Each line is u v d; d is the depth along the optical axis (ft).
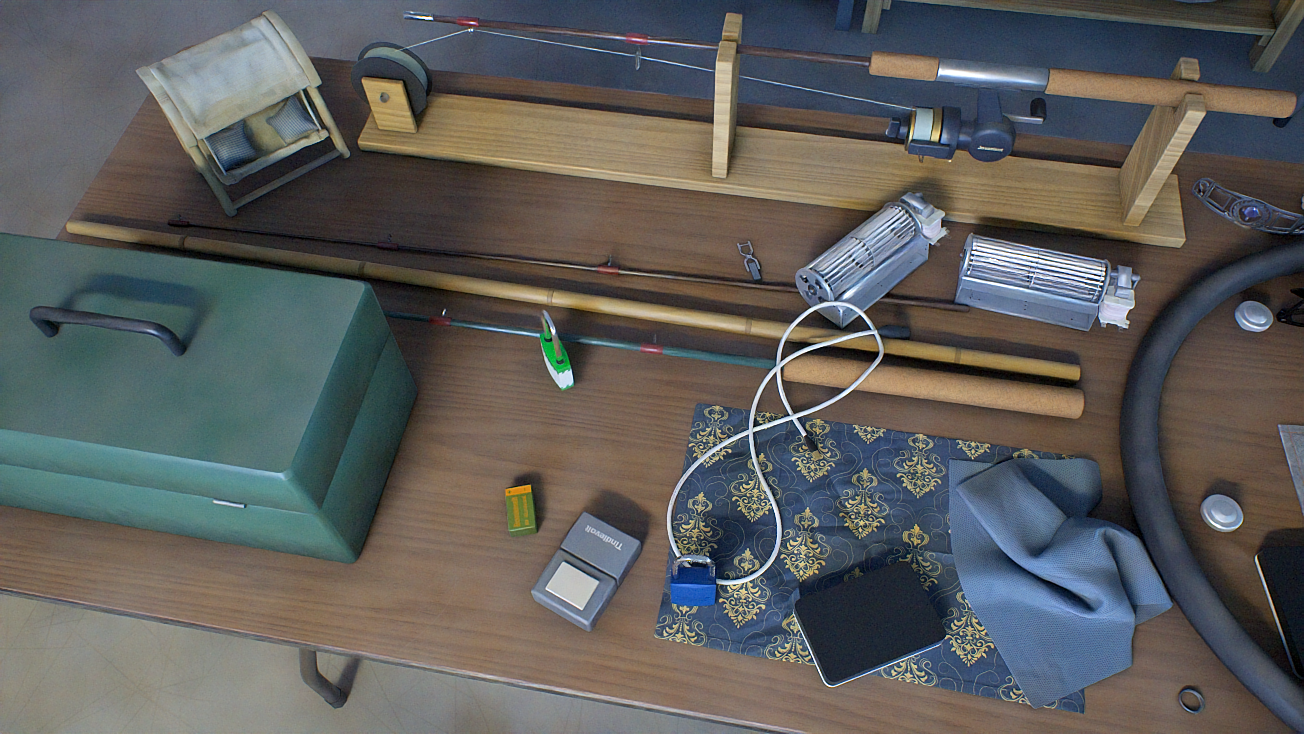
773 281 3.636
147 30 8.188
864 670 2.818
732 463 3.241
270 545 3.063
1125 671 2.859
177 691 5.296
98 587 3.068
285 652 5.394
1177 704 2.806
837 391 3.380
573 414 3.357
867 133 4.024
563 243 3.755
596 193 3.886
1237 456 3.215
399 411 3.258
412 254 3.744
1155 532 2.983
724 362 3.401
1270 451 3.221
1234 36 7.837
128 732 5.189
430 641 2.953
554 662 2.911
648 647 2.928
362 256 3.744
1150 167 3.458
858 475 3.207
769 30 8.005
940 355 3.380
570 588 2.930
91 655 5.411
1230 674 2.847
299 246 3.778
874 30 7.920
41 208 7.164
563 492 3.203
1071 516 3.072
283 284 2.897
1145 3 7.478
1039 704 2.804
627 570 3.021
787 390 3.387
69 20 8.279
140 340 2.802
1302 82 7.545
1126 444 3.157
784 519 3.129
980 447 3.250
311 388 2.703
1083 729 2.777
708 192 3.875
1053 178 3.801
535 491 3.207
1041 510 3.037
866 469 3.218
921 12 8.079
